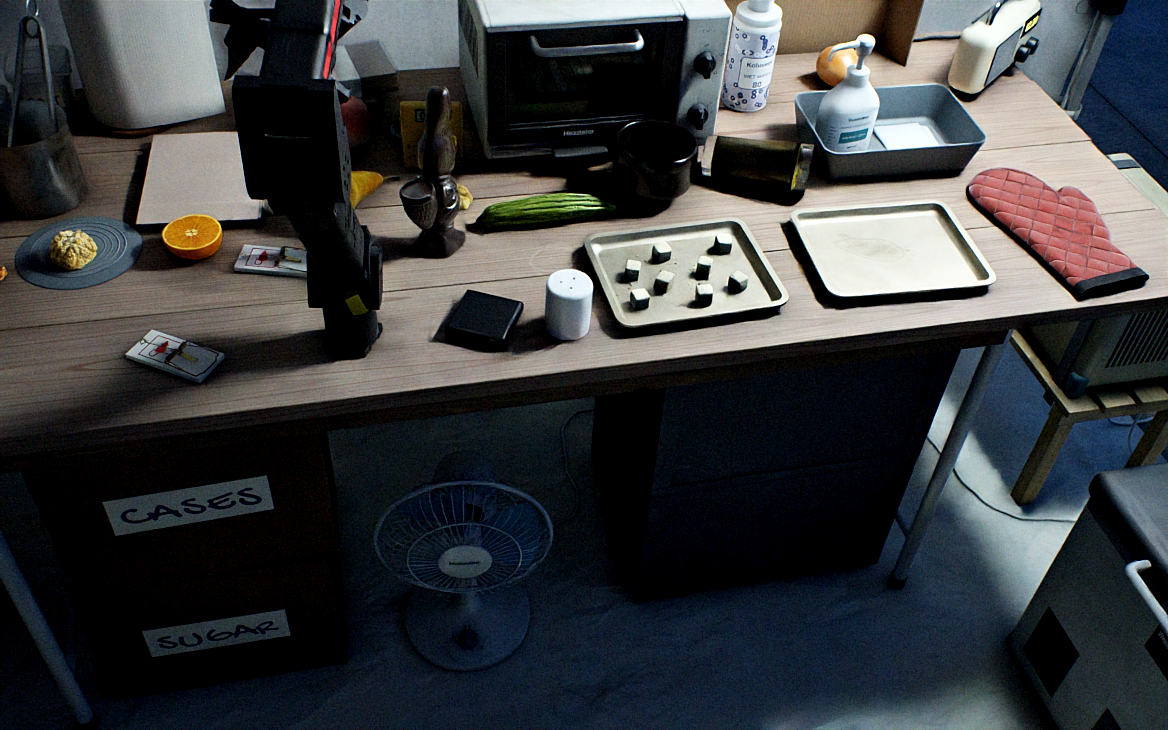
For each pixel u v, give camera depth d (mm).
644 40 1512
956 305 1453
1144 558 1535
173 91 1593
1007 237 1565
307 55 991
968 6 2111
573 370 1328
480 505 1698
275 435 1337
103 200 1509
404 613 1890
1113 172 1698
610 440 1966
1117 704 1636
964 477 2183
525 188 1589
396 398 1291
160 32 1532
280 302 1386
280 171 998
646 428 1702
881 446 1771
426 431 2189
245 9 1181
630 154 1507
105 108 1588
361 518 2028
